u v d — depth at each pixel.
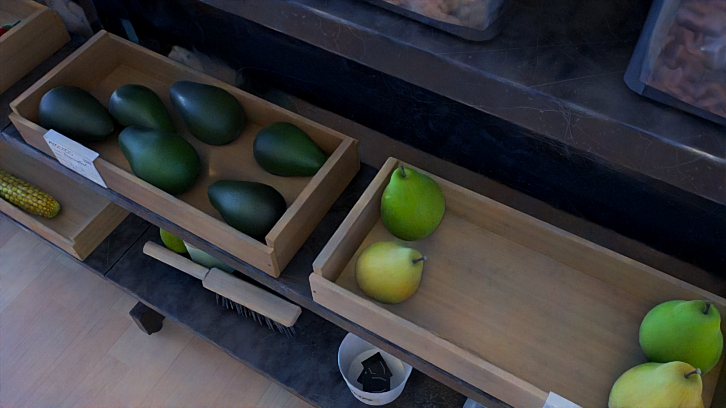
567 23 0.329
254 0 0.362
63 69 0.796
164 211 0.716
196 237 0.716
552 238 0.653
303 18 0.351
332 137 0.734
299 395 0.994
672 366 0.509
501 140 0.669
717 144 0.280
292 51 0.747
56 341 1.322
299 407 1.227
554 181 0.671
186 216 0.690
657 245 0.659
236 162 0.768
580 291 0.654
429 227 0.661
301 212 0.666
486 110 0.328
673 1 0.256
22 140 0.810
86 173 0.758
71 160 0.753
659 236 0.648
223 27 0.785
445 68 0.322
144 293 1.097
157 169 0.694
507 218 0.668
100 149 0.787
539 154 0.654
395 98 0.710
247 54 0.800
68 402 1.247
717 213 0.587
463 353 0.576
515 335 0.629
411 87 0.683
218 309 1.075
